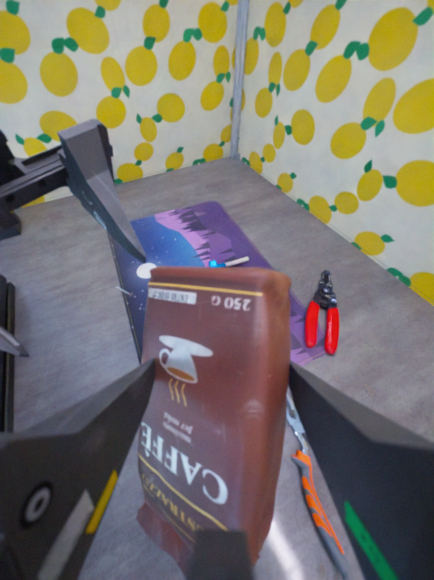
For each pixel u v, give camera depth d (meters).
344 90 0.430
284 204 0.637
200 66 0.601
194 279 0.111
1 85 0.474
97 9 0.461
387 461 0.057
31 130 0.542
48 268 0.501
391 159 0.404
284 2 0.468
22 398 0.342
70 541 0.064
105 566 0.241
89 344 0.393
